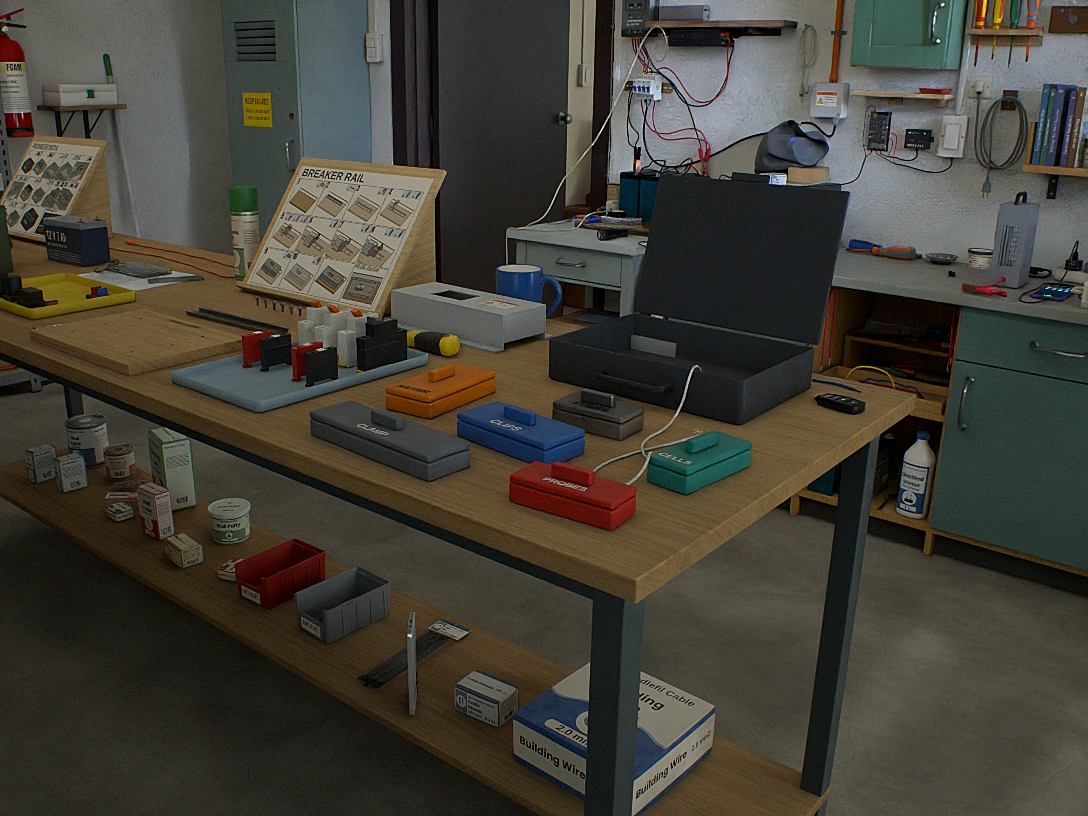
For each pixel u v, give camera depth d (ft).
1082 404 7.877
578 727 5.064
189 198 16.011
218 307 5.823
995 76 9.075
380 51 13.848
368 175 5.991
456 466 3.462
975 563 8.921
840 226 4.364
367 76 14.122
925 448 8.965
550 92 16.175
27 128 13.237
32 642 7.433
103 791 5.897
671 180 4.879
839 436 3.885
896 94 9.371
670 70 11.077
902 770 6.216
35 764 6.106
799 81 10.275
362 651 6.242
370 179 5.968
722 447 3.470
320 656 6.177
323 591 6.605
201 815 5.734
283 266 6.104
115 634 7.577
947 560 8.996
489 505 3.213
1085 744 6.455
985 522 8.611
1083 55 8.573
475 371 4.302
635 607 3.005
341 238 5.911
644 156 11.669
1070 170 8.383
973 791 6.023
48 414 12.395
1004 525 8.510
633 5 11.079
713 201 4.740
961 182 9.503
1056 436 8.063
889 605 8.209
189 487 8.171
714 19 10.696
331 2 13.357
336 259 5.867
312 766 6.181
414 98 13.983
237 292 6.224
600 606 3.010
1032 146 8.601
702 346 4.776
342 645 6.302
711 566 8.837
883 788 6.054
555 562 2.937
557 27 15.968
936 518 8.887
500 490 3.330
